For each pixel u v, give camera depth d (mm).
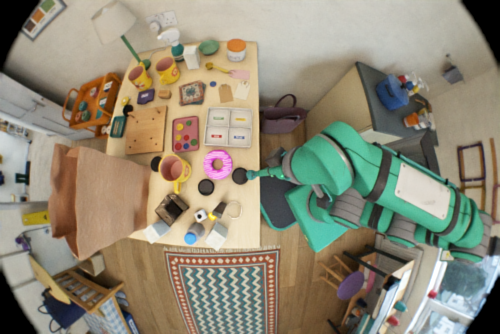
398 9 234
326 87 1034
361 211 387
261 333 1262
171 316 1202
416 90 600
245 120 598
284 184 1198
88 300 627
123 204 378
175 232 538
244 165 585
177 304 1232
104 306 722
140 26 428
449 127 585
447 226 93
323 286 1395
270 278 1356
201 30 554
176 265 1290
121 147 546
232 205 567
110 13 208
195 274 1298
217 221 557
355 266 1449
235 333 1238
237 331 1244
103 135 936
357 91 728
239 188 575
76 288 662
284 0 393
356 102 755
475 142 326
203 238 546
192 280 1286
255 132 600
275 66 860
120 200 361
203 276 1303
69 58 364
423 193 123
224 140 584
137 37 488
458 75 272
